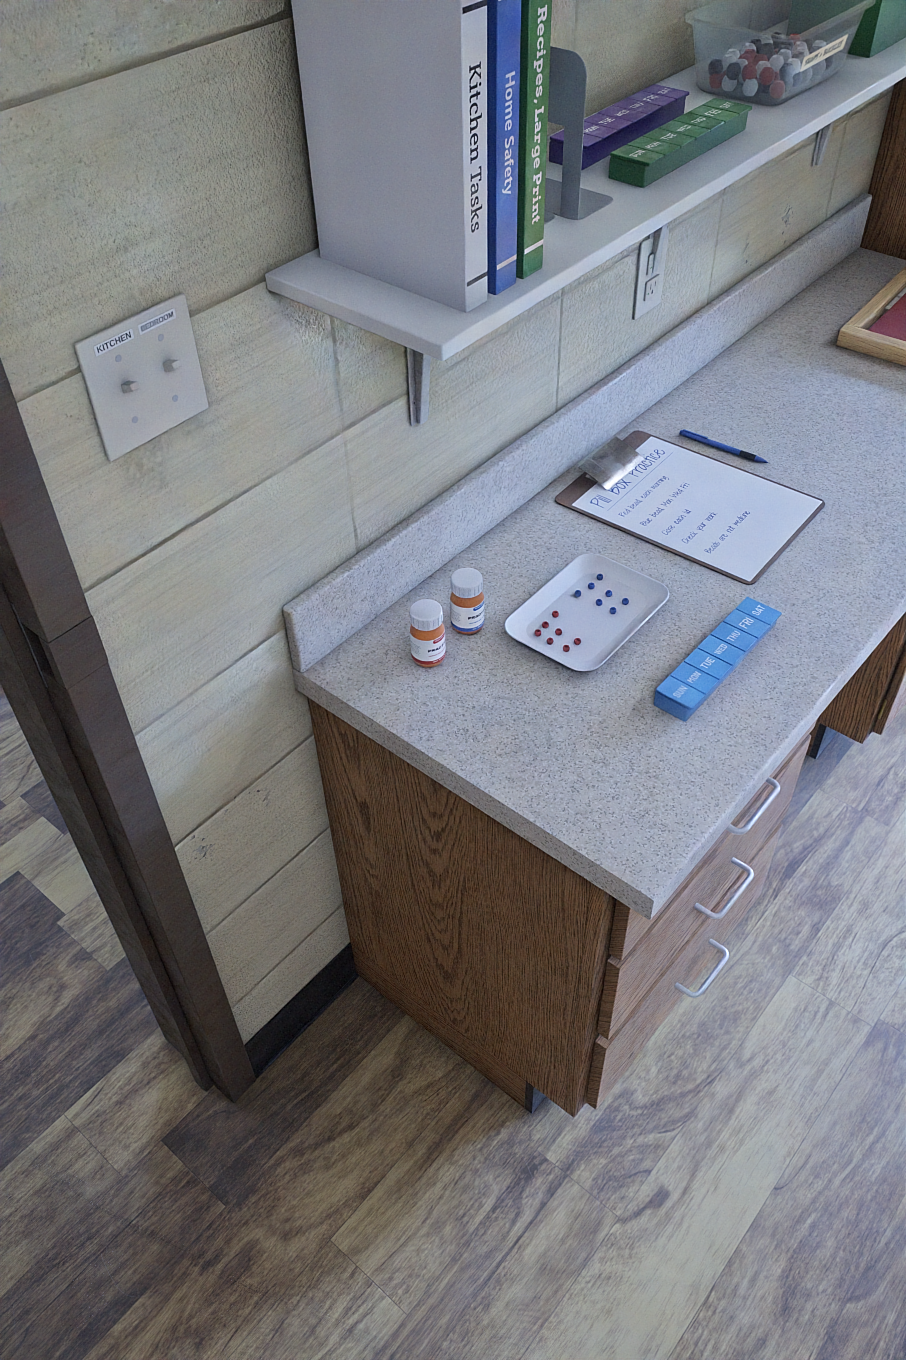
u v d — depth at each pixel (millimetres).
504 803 1172
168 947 1392
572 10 1174
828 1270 1534
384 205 935
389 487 1314
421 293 966
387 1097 1725
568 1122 1690
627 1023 1471
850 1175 1624
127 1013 1837
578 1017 1388
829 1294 1513
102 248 871
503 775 1200
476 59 812
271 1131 1691
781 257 1852
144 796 1206
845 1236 1565
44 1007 1849
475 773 1203
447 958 1565
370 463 1264
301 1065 1765
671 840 1133
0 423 859
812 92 1313
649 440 1645
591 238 1043
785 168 1740
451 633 1362
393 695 1290
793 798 2121
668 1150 1656
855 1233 1567
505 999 1511
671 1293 1519
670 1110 1699
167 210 901
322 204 985
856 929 1915
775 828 1687
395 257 962
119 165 849
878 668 1952
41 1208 1620
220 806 1347
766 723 1244
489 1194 1618
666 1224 1582
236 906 1482
